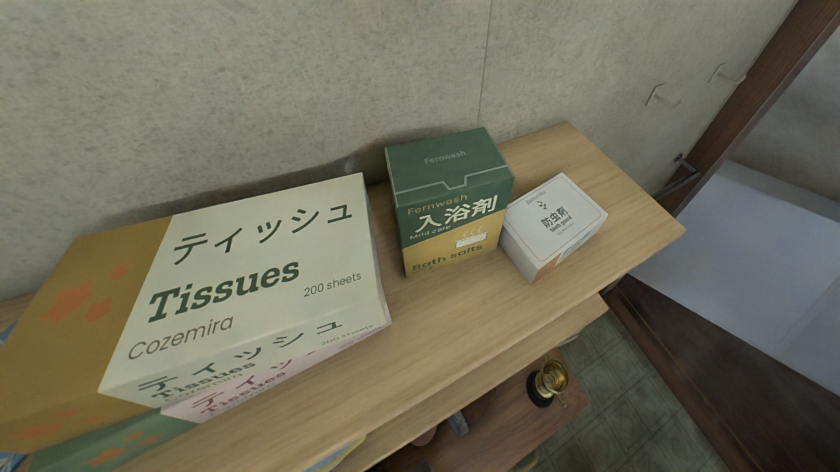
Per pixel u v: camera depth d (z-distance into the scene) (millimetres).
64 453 170
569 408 745
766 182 1419
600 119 603
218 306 191
